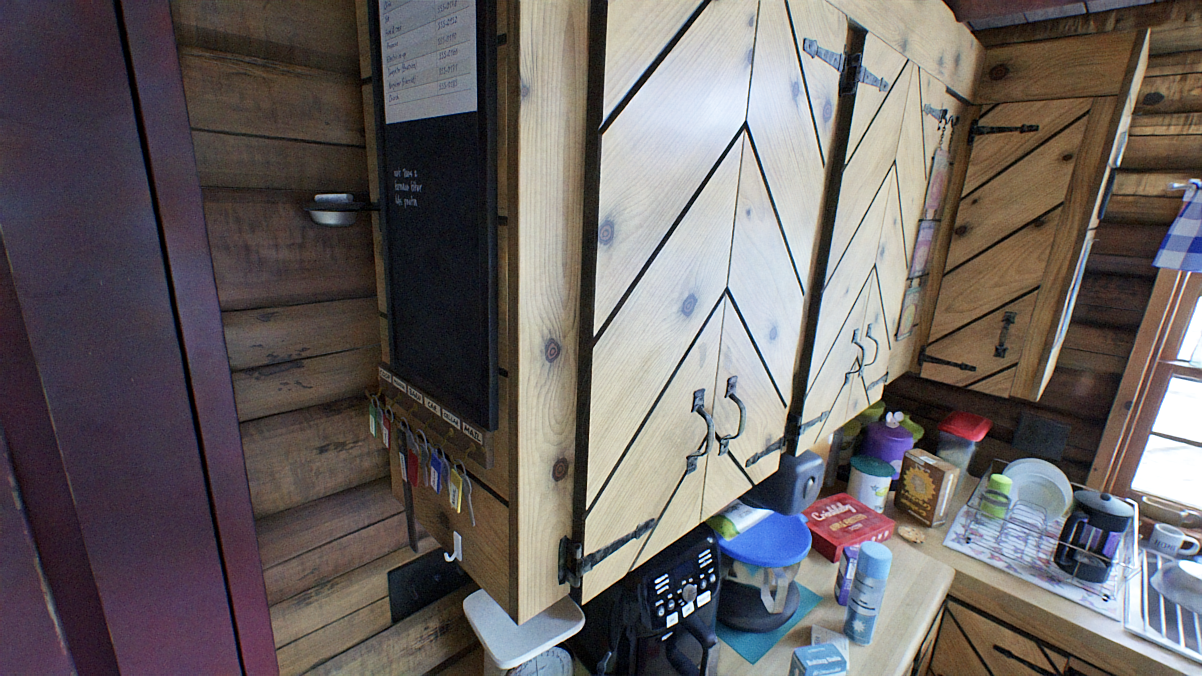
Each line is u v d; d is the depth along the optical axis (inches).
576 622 34.90
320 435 29.48
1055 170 50.99
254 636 28.82
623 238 21.49
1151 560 57.13
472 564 26.30
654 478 27.37
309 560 30.67
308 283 27.24
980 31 65.47
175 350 23.49
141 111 20.93
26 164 19.13
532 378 20.92
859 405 50.14
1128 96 47.22
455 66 19.33
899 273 49.46
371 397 29.18
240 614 28.03
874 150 38.20
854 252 40.06
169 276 23.48
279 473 28.40
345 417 30.31
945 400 74.40
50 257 20.10
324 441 29.72
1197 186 52.30
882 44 34.96
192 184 22.52
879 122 37.66
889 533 58.07
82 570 23.42
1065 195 50.80
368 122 26.74
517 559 22.85
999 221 54.76
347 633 33.59
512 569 23.33
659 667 36.61
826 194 36.25
